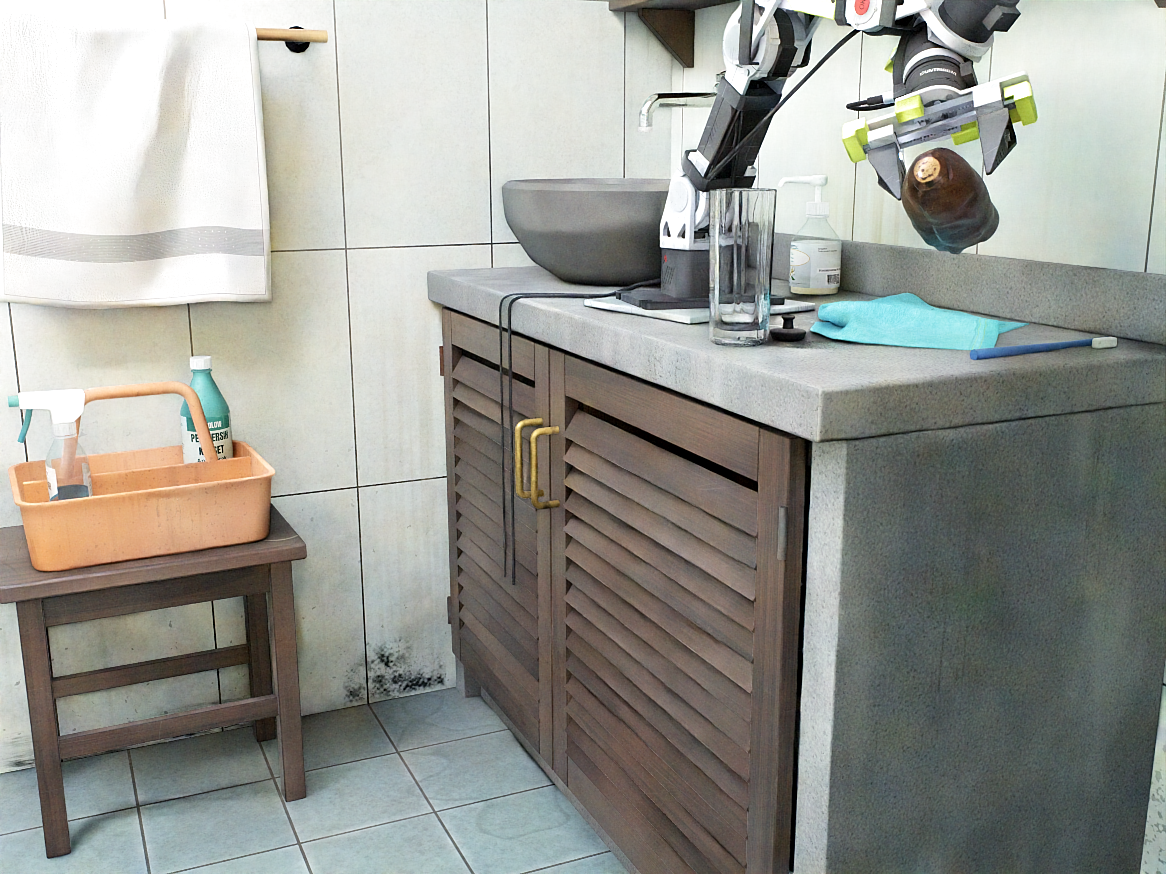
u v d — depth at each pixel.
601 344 1.396
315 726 2.047
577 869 1.638
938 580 1.112
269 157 1.861
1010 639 1.168
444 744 1.984
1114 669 1.240
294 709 1.780
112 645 1.921
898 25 1.124
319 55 1.859
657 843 1.417
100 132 1.664
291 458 1.976
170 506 1.640
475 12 1.945
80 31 1.637
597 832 1.715
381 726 2.046
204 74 1.720
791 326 1.253
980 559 1.128
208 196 1.757
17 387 1.783
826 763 1.108
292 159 1.876
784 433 1.090
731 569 1.199
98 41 1.652
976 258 1.445
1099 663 1.228
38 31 1.621
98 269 1.706
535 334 1.581
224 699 2.017
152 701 1.967
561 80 2.029
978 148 1.448
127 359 1.838
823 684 1.100
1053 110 1.337
